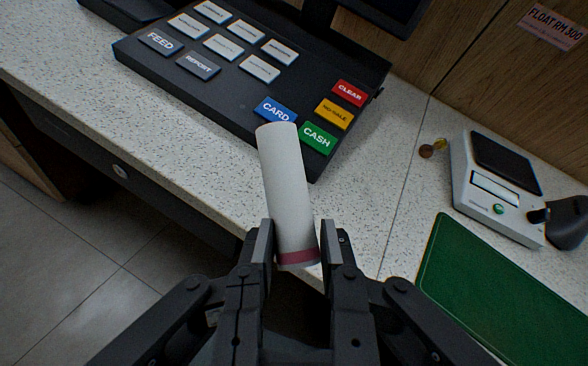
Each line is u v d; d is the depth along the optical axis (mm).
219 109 336
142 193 384
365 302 87
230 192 293
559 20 467
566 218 424
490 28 517
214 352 67
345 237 128
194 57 364
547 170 594
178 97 353
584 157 581
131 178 365
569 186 580
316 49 447
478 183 404
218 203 280
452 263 330
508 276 348
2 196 865
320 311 855
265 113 345
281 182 132
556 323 325
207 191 285
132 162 296
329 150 339
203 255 955
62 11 390
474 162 425
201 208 289
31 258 790
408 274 303
